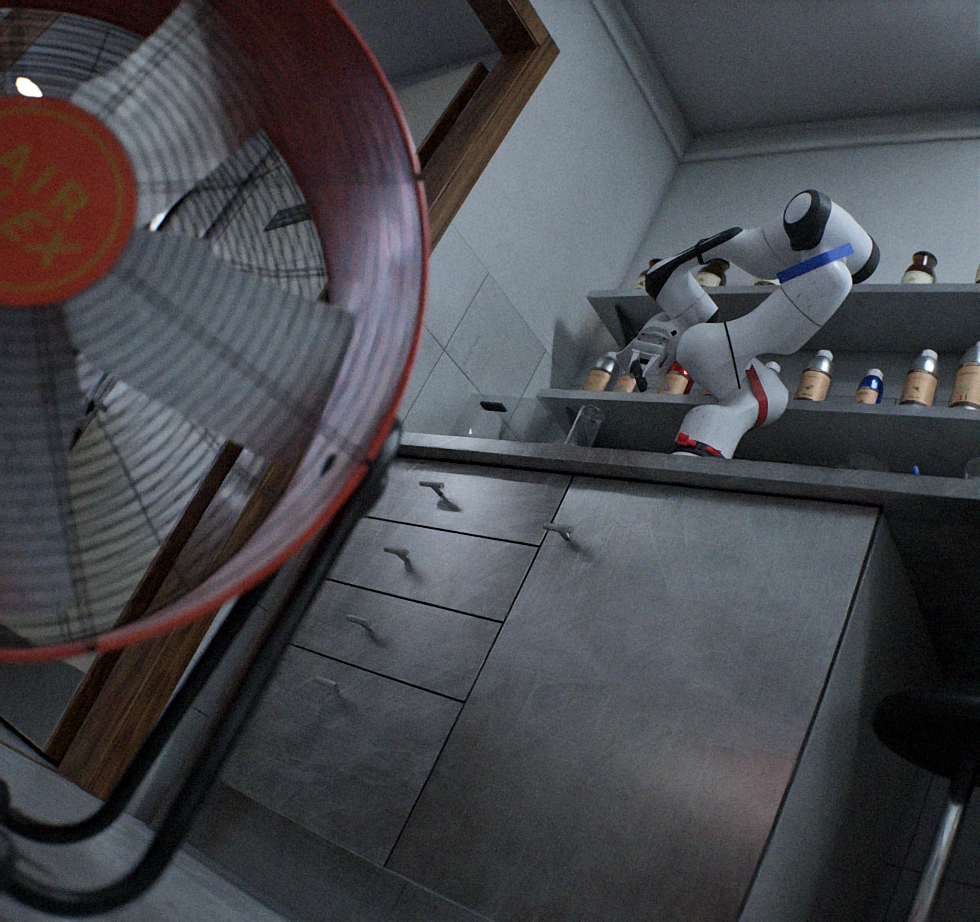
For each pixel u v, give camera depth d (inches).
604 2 108.36
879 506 52.97
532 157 100.68
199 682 33.71
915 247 92.86
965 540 51.61
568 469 66.98
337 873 60.63
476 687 60.64
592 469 65.34
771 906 46.78
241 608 34.48
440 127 101.02
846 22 98.65
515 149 98.60
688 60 113.98
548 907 49.12
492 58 126.42
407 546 71.67
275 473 79.29
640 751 51.99
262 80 35.35
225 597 26.73
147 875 23.69
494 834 53.59
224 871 65.52
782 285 70.22
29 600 27.58
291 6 32.79
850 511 53.64
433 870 54.17
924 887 45.16
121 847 49.56
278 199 116.20
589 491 65.34
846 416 76.69
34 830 31.02
